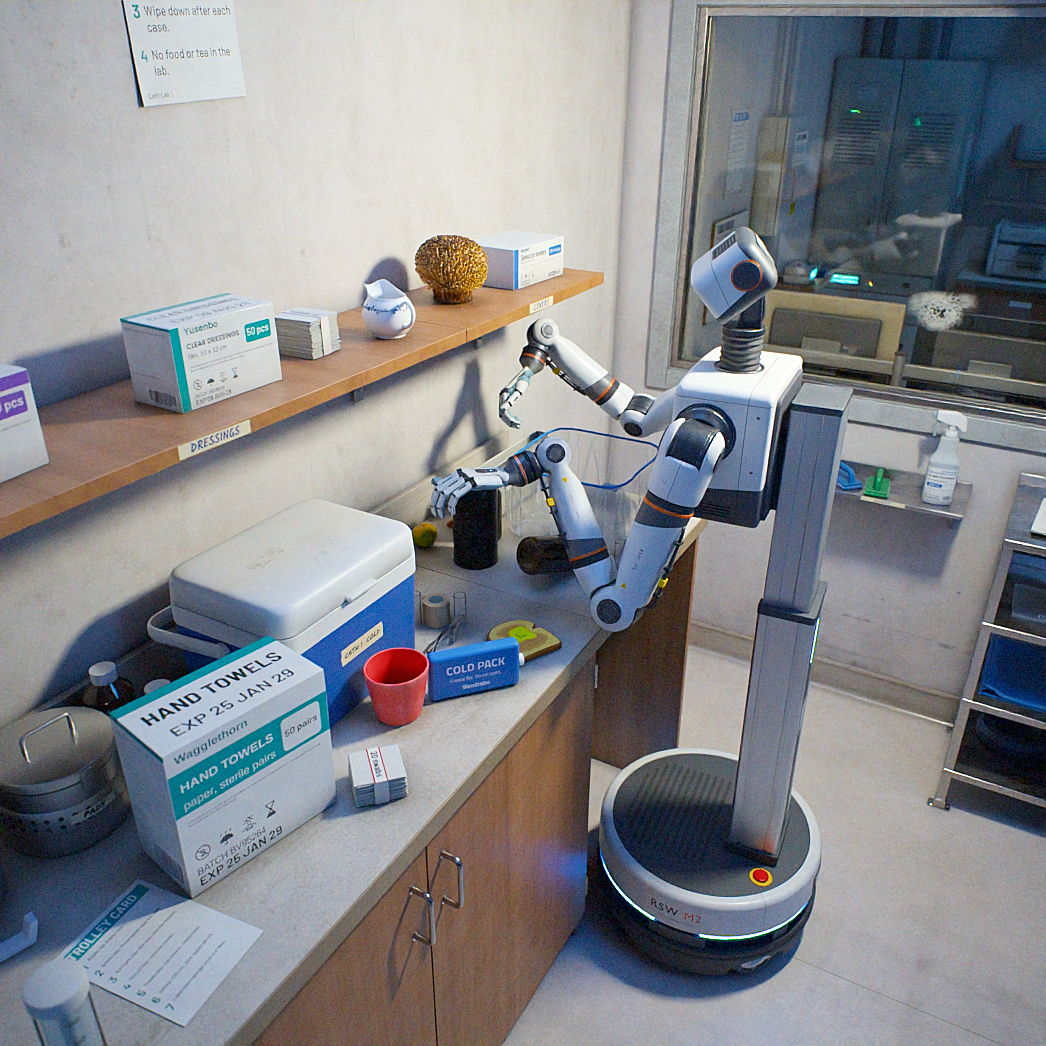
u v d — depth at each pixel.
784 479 1.760
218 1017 1.091
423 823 1.368
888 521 2.847
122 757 1.232
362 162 1.808
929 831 2.594
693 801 2.316
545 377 2.686
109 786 1.320
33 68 1.214
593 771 2.784
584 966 2.197
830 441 1.695
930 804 2.682
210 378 1.335
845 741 2.928
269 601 1.401
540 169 2.397
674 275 2.858
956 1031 2.057
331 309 1.824
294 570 1.485
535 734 1.708
